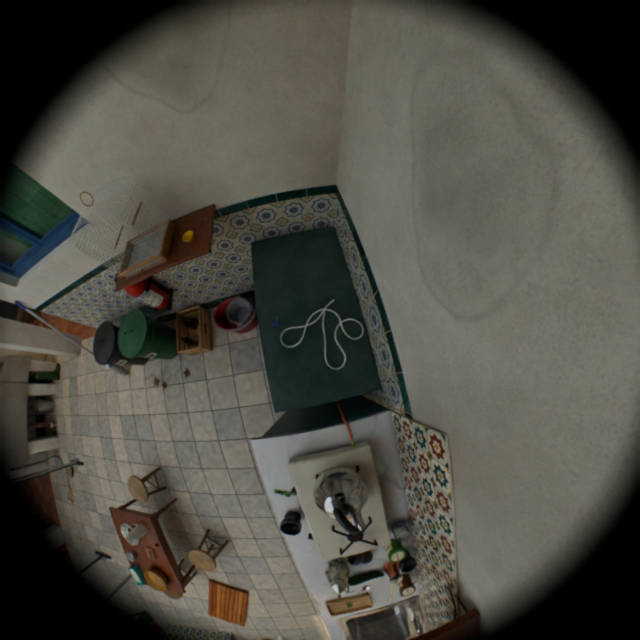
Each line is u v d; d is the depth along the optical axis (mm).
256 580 986
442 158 217
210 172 574
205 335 1598
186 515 1182
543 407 141
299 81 331
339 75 325
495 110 100
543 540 88
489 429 240
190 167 514
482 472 242
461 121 148
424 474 475
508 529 148
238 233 984
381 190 451
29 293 487
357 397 1335
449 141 186
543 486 117
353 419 780
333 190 856
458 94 125
